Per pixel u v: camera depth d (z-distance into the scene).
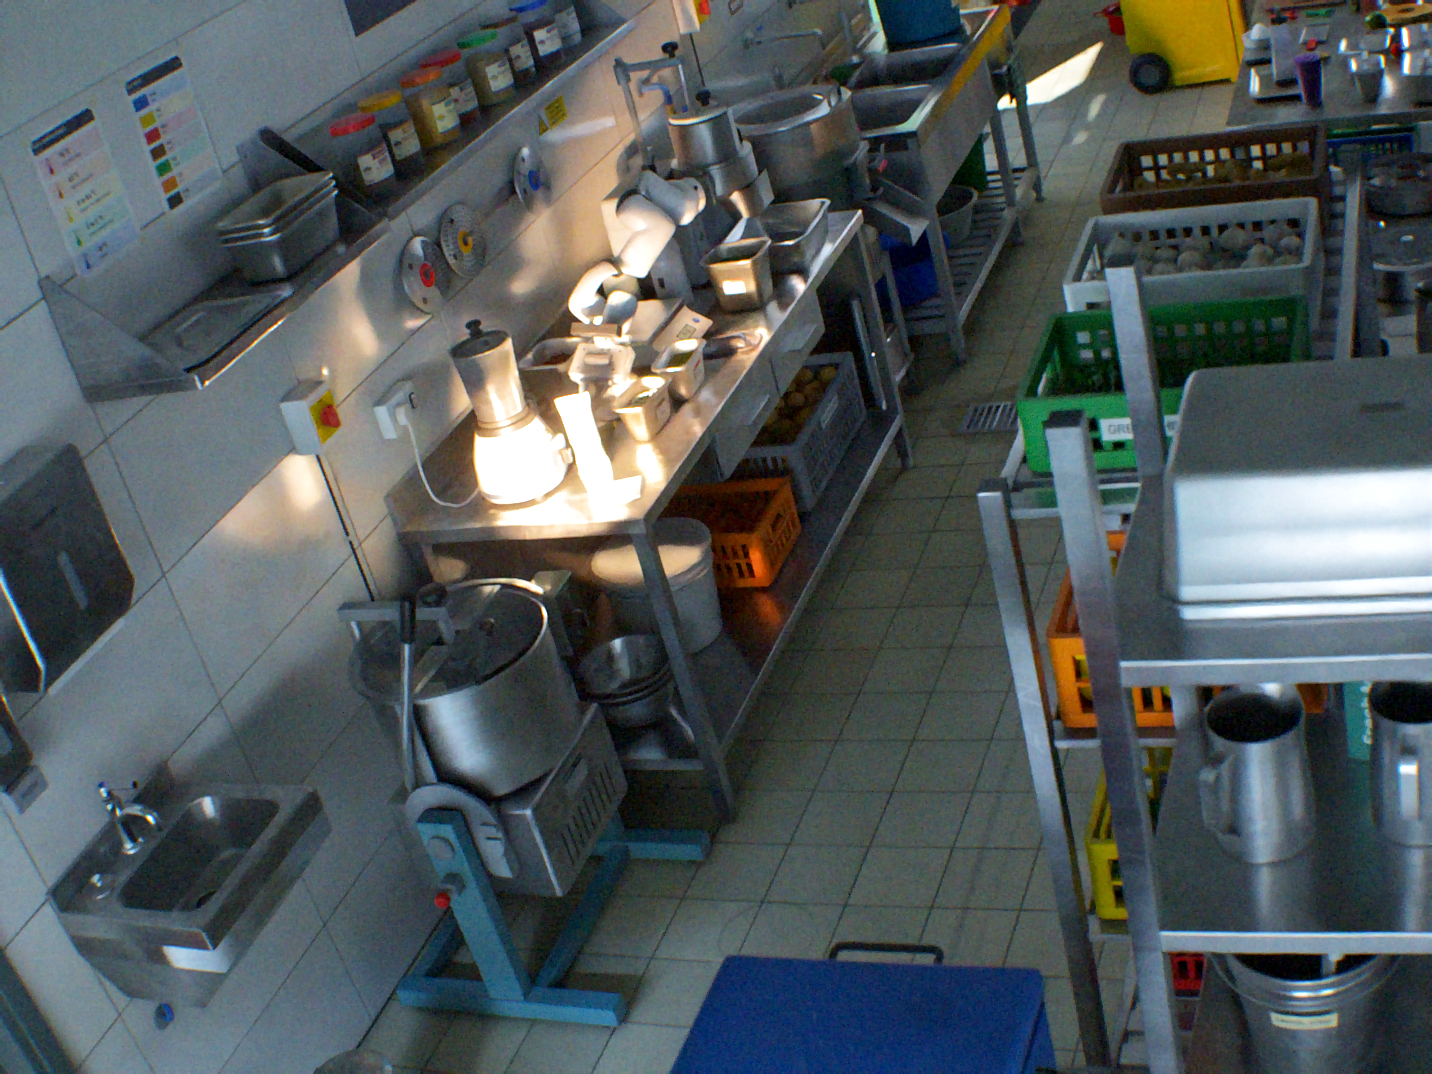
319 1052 3.758
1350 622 1.878
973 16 7.046
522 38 4.464
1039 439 2.517
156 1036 3.289
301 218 3.446
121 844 3.220
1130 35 8.326
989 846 3.976
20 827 3.008
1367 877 2.088
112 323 3.096
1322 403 1.953
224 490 3.586
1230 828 2.160
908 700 4.558
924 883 3.923
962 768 4.252
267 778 3.665
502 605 3.778
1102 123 8.200
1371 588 1.861
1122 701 1.951
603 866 4.173
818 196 5.490
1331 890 2.088
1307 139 3.218
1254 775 2.102
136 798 3.272
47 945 3.044
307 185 3.592
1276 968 2.478
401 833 3.815
